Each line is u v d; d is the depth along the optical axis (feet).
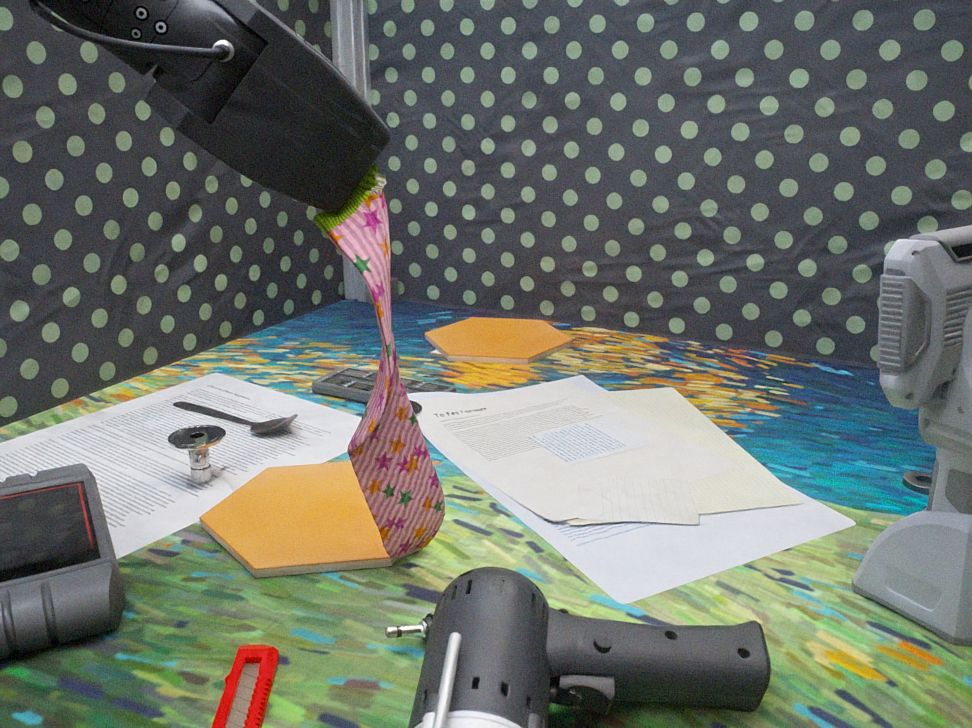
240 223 3.930
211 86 1.637
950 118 3.235
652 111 3.760
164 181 3.522
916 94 3.267
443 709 1.335
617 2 3.699
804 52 3.410
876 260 3.500
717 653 1.654
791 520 2.416
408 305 4.567
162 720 1.685
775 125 3.539
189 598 2.075
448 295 4.520
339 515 2.395
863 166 3.425
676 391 3.365
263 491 2.528
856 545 2.291
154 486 2.625
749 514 2.450
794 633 1.939
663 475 2.674
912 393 1.755
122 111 3.296
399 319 4.321
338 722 1.683
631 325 4.085
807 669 1.822
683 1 3.571
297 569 2.166
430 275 4.538
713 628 1.715
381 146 1.757
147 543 2.312
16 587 1.889
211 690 1.768
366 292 4.610
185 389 3.405
